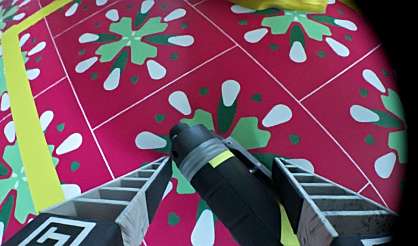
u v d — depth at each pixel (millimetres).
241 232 93
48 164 150
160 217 124
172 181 131
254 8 174
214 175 102
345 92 134
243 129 136
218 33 171
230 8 181
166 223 123
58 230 59
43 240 55
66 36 204
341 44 149
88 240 55
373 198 107
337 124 127
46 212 71
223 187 99
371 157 116
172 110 150
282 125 133
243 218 93
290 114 135
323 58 147
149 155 140
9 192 147
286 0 160
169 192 129
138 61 173
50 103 172
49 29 215
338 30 155
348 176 115
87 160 146
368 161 115
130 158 141
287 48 155
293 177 85
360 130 123
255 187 99
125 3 208
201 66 160
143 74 167
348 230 58
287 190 86
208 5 186
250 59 156
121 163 141
